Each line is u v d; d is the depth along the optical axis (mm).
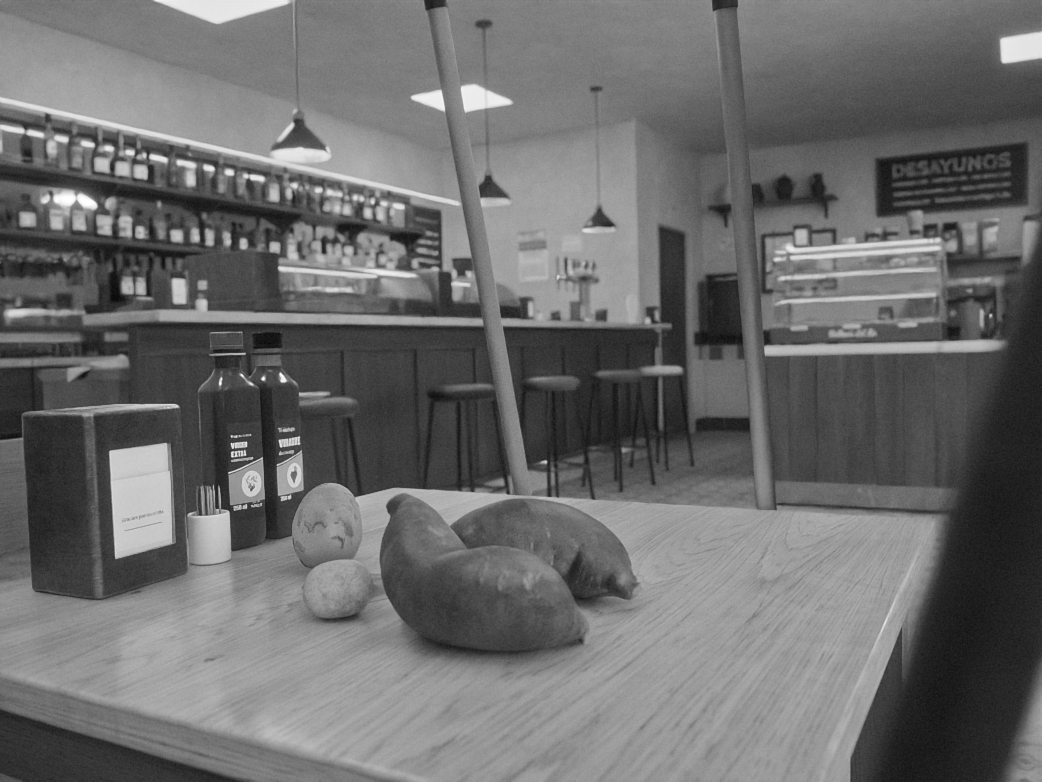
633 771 402
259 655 572
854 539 855
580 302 6272
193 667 552
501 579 532
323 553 753
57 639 613
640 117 7793
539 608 531
